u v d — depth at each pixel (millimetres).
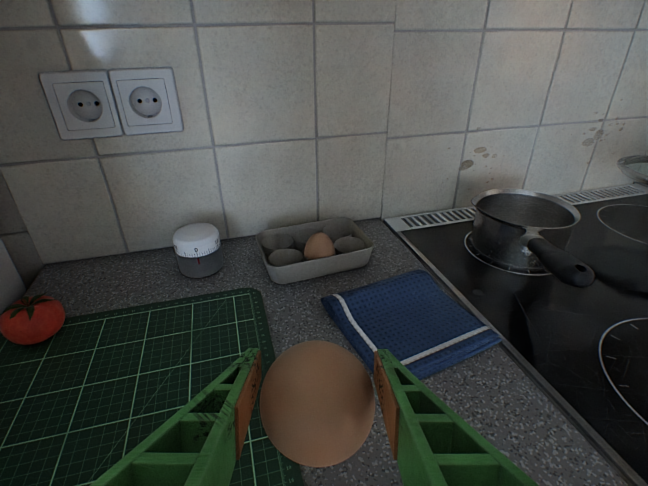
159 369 372
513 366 374
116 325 428
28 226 515
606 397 338
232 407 99
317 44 506
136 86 464
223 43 475
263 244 548
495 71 596
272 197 595
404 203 670
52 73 434
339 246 549
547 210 574
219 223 592
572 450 298
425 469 76
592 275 342
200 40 467
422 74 566
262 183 579
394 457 103
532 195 584
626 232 610
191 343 402
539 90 635
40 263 552
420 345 393
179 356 386
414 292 464
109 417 325
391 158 620
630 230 616
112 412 329
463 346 391
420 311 440
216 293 479
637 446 298
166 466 77
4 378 363
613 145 742
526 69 609
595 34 613
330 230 590
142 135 500
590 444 303
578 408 329
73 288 497
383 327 417
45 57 432
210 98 502
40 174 489
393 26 522
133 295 482
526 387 352
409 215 675
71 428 316
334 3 488
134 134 490
